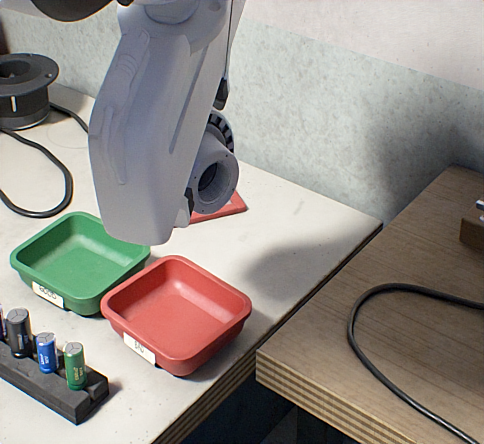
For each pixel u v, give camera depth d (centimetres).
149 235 44.5
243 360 59.1
